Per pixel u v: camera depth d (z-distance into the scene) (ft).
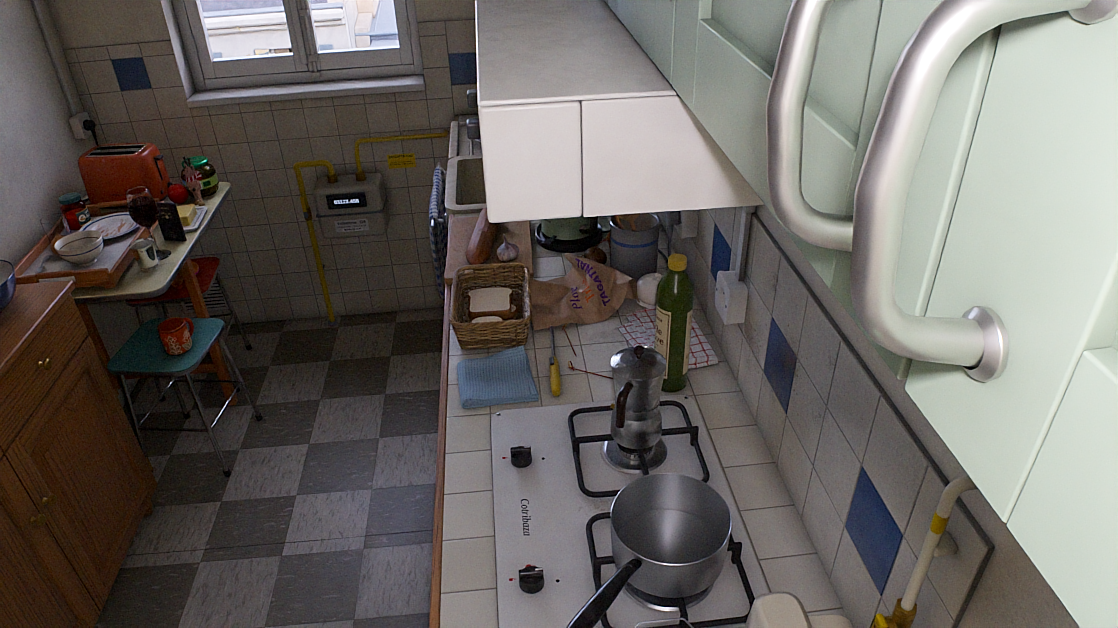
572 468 4.274
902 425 2.816
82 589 6.255
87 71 8.796
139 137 9.305
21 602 5.442
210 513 7.880
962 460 0.712
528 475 4.238
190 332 7.937
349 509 7.896
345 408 9.283
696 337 5.289
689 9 1.550
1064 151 0.546
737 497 4.091
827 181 0.968
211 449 8.714
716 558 3.303
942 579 2.592
